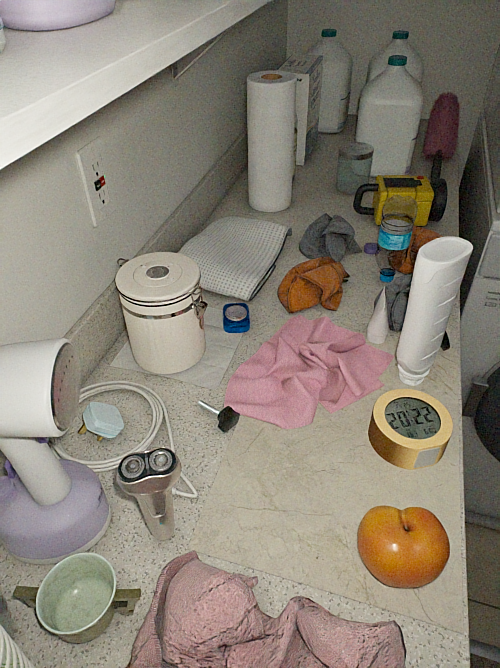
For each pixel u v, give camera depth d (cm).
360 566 56.5
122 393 77.1
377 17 154.1
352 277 99.3
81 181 71.7
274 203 119.1
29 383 42.1
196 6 45.4
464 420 134.5
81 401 76.0
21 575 56.7
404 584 51.3
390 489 63.6
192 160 108.1
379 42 157.9
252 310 92.0
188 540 59.2
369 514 54.5
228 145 128.4
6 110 24.2
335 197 125.8
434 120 144.3
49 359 43.3
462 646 50.7
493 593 141.8
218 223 111.1
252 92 105.2
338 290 94.3
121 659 50.3
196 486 64.6
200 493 63.8
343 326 88.0
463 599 53.9
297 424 71.1
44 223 65.7
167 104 92.7
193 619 45.7
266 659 46.2
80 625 51.9
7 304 61.8
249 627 47.2
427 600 53.8
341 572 56.0
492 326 114.4
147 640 48.2
